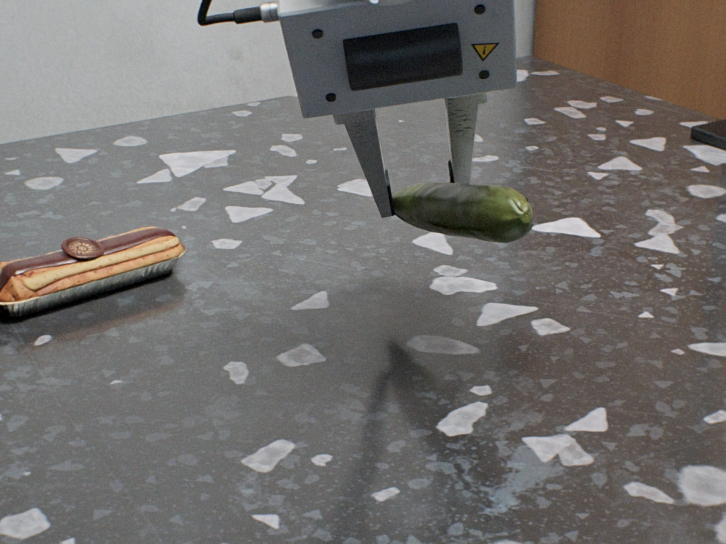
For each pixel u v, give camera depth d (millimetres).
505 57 718
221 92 1601
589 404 744
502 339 819
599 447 701
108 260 866
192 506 648
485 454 694
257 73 1617
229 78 1599
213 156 1143
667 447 702
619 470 680
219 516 640
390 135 1201
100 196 1050
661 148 1170
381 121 1240
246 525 633
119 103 1536
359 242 964
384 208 845
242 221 1001
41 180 1084
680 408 740
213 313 851
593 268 922
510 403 744
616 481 671
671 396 753
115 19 1495
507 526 634
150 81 1546
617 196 1056
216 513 642
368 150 792
